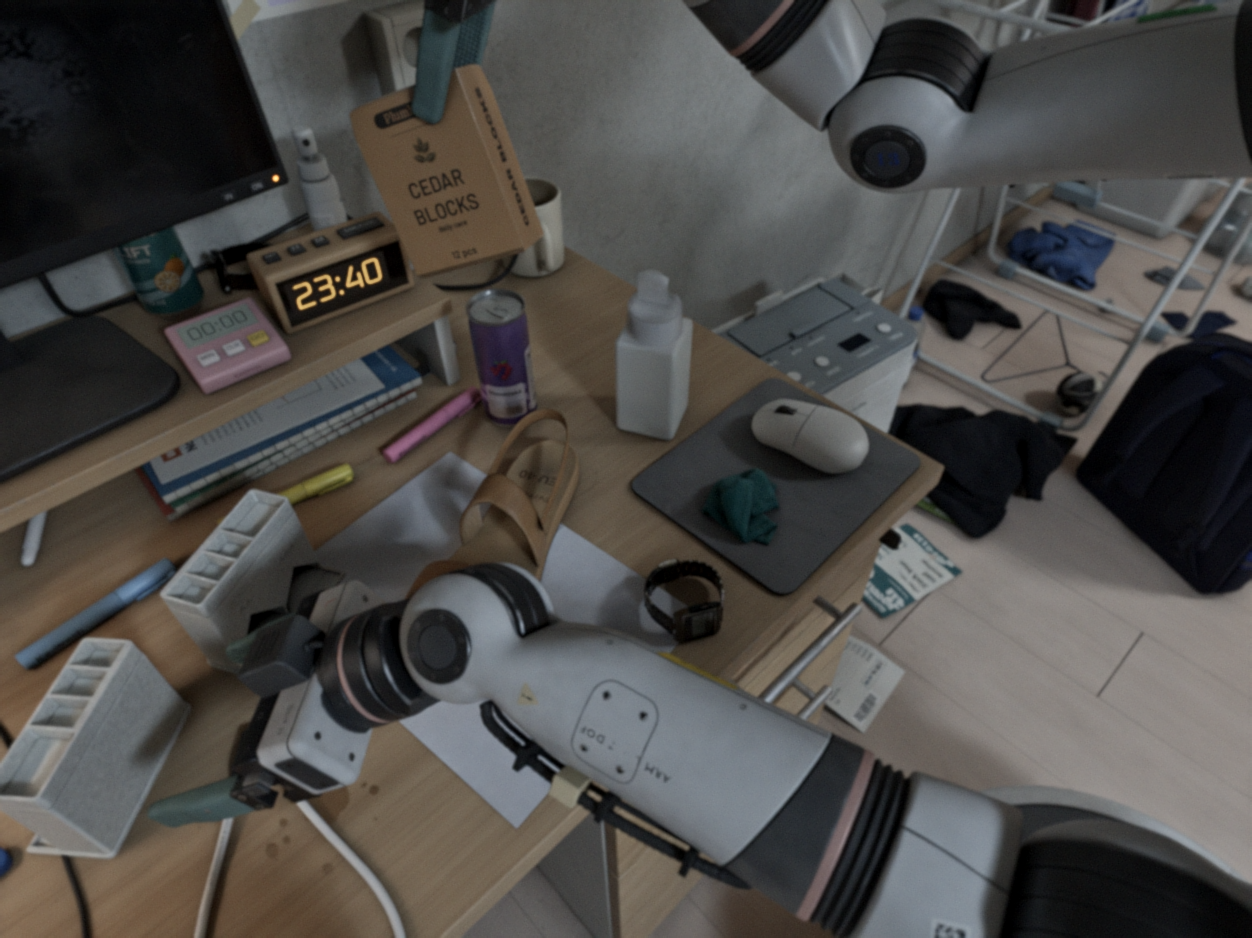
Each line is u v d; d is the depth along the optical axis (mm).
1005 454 1632
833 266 1802
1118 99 444
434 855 516
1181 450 1474
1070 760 1303
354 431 790
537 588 433
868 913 314
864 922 315
